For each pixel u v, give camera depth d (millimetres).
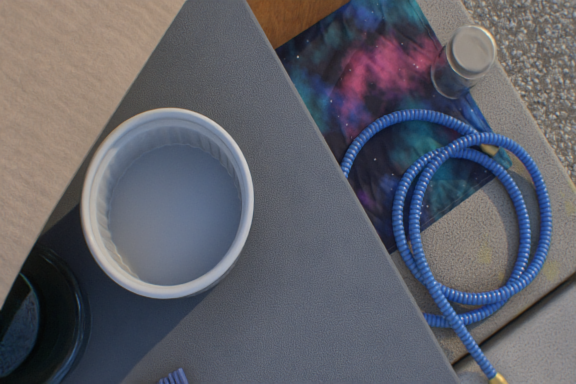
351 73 810
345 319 354
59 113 249
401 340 354
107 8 261
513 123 812
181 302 350
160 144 354
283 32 774
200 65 377
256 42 382
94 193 319
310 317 353
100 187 325
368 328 354
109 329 345
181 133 340
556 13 1406
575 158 1343
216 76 376
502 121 812
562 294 782
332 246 361
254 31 383
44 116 247
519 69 1374
